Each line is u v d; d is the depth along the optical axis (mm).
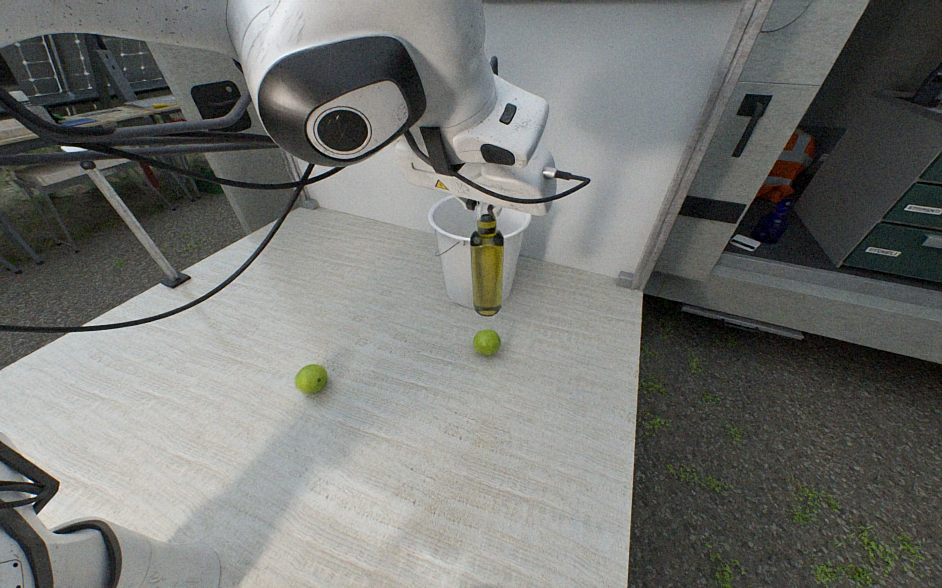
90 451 654
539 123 285
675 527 1152
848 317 1358
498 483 609
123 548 384
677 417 1465
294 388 763
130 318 938
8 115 2703
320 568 516
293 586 500
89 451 654
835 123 2350
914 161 1173
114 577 358
